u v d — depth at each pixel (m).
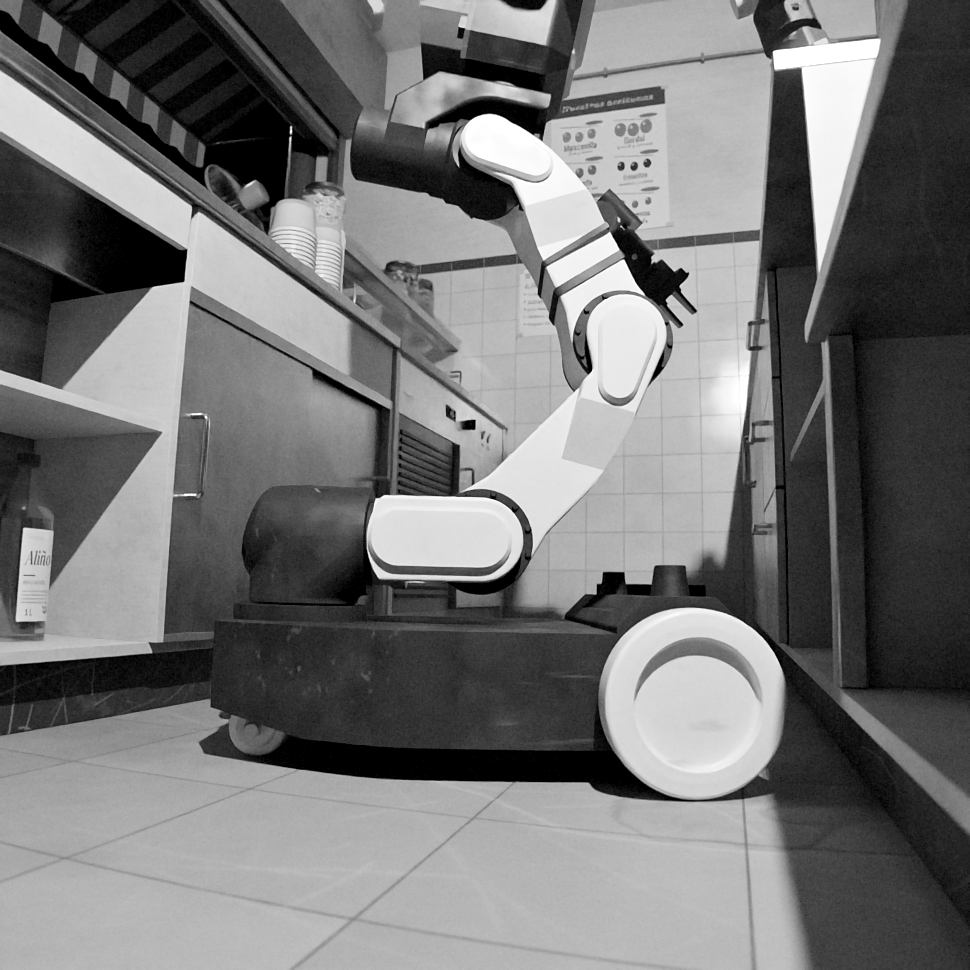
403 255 3.467
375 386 2.002
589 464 1.065
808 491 1.452
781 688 0.798
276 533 1.021
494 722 0.846
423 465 2.305
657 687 0.806
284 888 0.529
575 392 1.082
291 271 1.606
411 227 3.475
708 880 0.560
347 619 1.006
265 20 2.829
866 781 0.839
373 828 0.677
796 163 1.143
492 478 1.060
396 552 0.996
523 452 1.066
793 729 1.208
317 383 1.762
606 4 3.298
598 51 3.317
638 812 0.744
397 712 0.845
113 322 1.321
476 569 0.998
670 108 3.178
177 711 1.256
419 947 0.446
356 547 1.018
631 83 3.248
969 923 0.456
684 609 0.816
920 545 0.811
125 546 1.244
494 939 0.459
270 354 1.546
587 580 3.012
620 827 0.694
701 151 3.111
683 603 0.870
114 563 1.247
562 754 1.015
